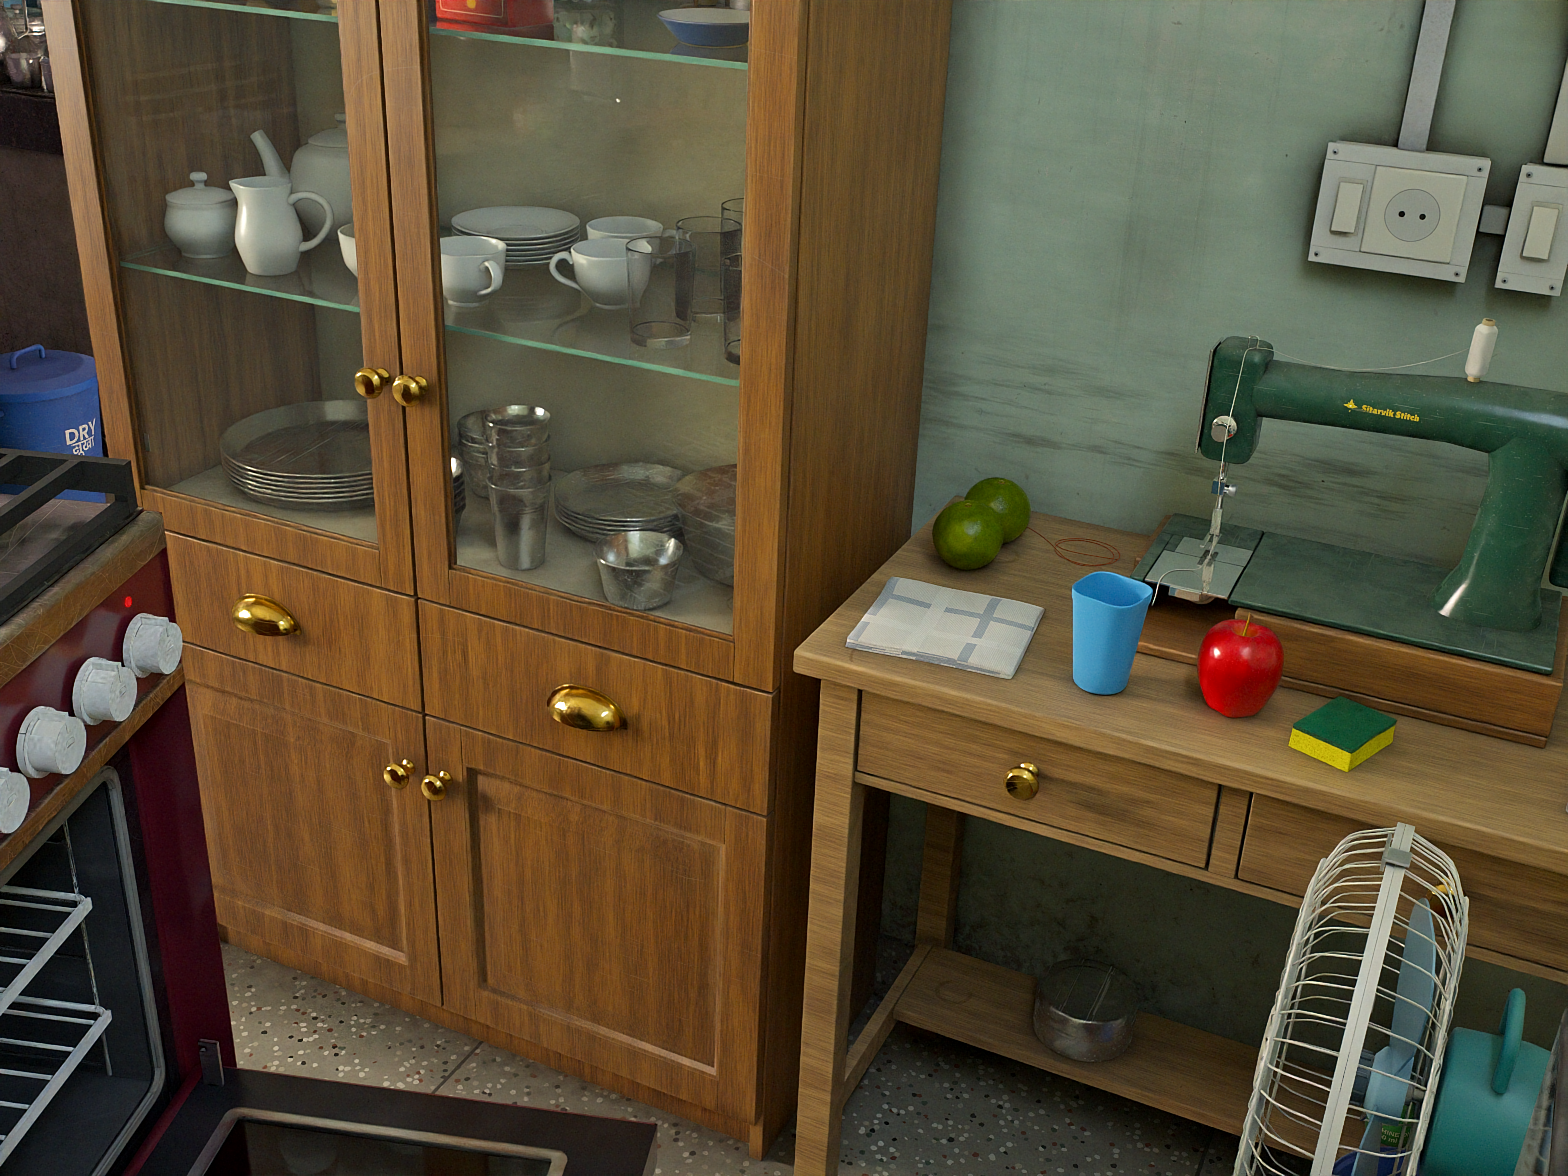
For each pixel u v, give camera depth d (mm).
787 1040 2008
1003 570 1777
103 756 1385
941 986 2086
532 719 1876
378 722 1988
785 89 1456
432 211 1674
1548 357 1627
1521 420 1461
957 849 2109
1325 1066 2047
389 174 1680
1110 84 1709
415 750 1978
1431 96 1572
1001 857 2138
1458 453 1699
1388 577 1619
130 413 1971
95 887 1563
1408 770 1441
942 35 1738
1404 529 1753
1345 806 1409
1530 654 1483
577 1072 2135
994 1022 2029
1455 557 1741
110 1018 1602
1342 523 1780
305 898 2177
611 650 1793
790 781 1818
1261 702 1495
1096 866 2081
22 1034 1659
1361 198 1610
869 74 1586
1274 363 1559
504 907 2018
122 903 1567
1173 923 2063
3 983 1633
